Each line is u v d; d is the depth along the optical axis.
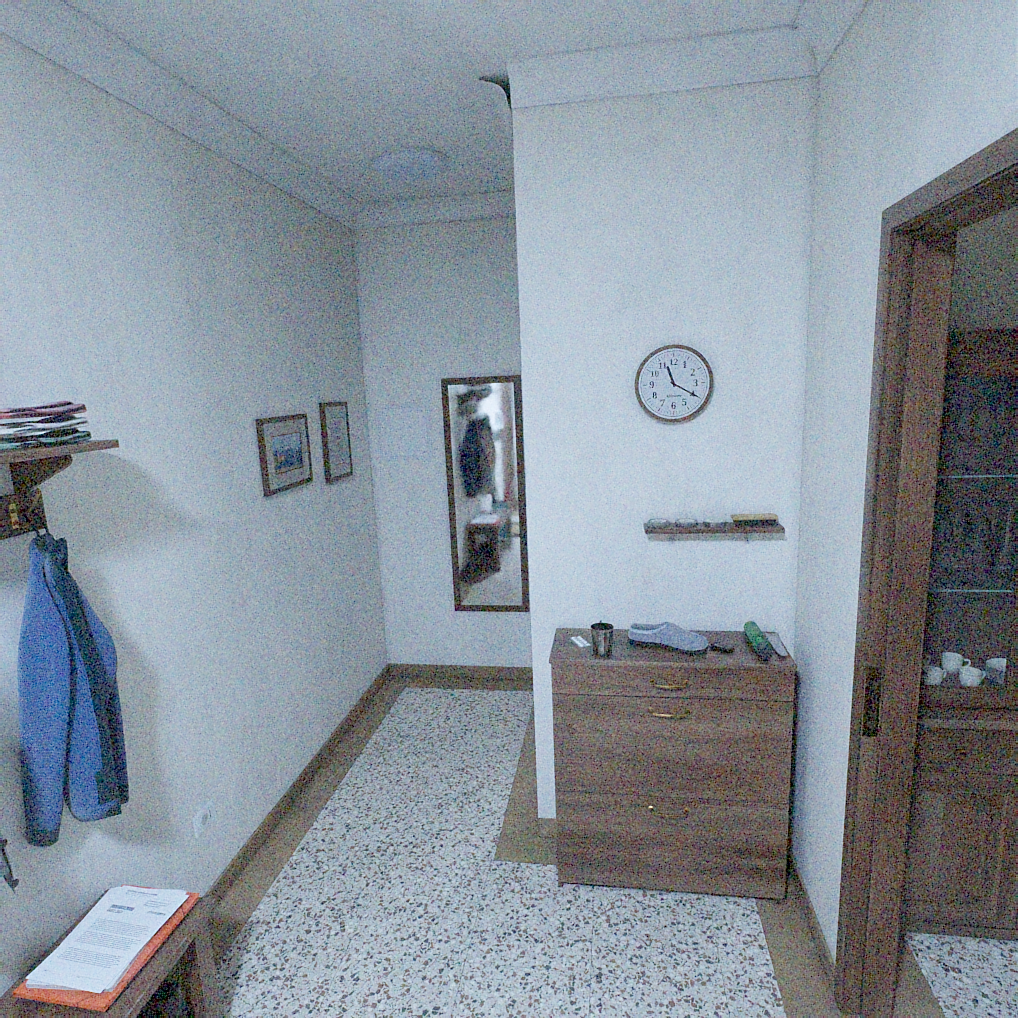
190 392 2.297
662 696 2.189
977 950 2.083
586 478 2.378
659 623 2.442
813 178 2.081
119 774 1.777
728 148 2.102
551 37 1.939
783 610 2.362
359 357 3.823
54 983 1.537
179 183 2.251
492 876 2.483
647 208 2.172
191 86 2.149
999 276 2.055
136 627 2.027
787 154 2.079
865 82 1.650
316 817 2.870
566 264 2.246
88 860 1.834
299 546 3.074
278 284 2.909
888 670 1.673
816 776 2.125
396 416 3.899
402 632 4.176
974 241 2.047
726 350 2.221
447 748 3.368
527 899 2.366
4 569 1.592
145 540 2.069
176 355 2.226
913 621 1.640
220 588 2.458
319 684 3.264
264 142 2.635
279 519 2.894
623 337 2.263
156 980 1.593
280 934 2.260
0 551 1.582
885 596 1.652
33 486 1.614
